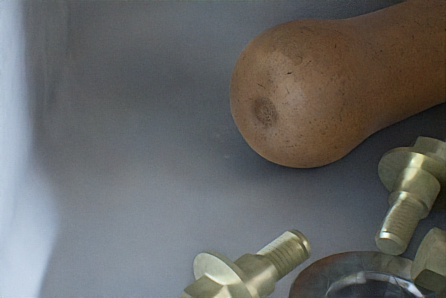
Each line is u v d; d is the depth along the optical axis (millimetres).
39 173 482
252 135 506
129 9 587
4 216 434
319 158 500
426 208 487
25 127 464
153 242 481
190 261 473
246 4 590
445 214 508
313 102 485
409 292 470
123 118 550
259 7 591
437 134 555
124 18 586
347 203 510
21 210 457
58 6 525
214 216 497
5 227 436
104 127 539
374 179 525
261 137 503
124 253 474
